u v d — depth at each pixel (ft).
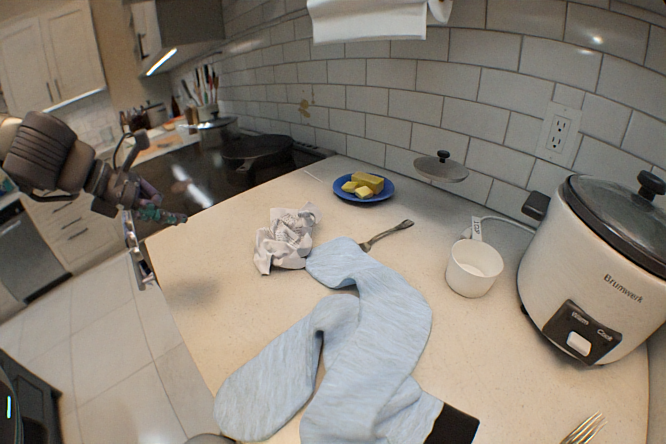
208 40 3.036
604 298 0.545
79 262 5.033
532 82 1.084
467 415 0.649
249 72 3.173
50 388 2.394
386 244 1.437
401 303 1.065
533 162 1.310
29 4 2.195
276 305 1.119
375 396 0.643
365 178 1.877
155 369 3.435
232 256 1.403
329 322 0.868
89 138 5.385
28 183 0.403
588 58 0.761
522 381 0.714
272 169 2.420
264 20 2.433
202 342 0.951
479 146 1.555
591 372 0.644
